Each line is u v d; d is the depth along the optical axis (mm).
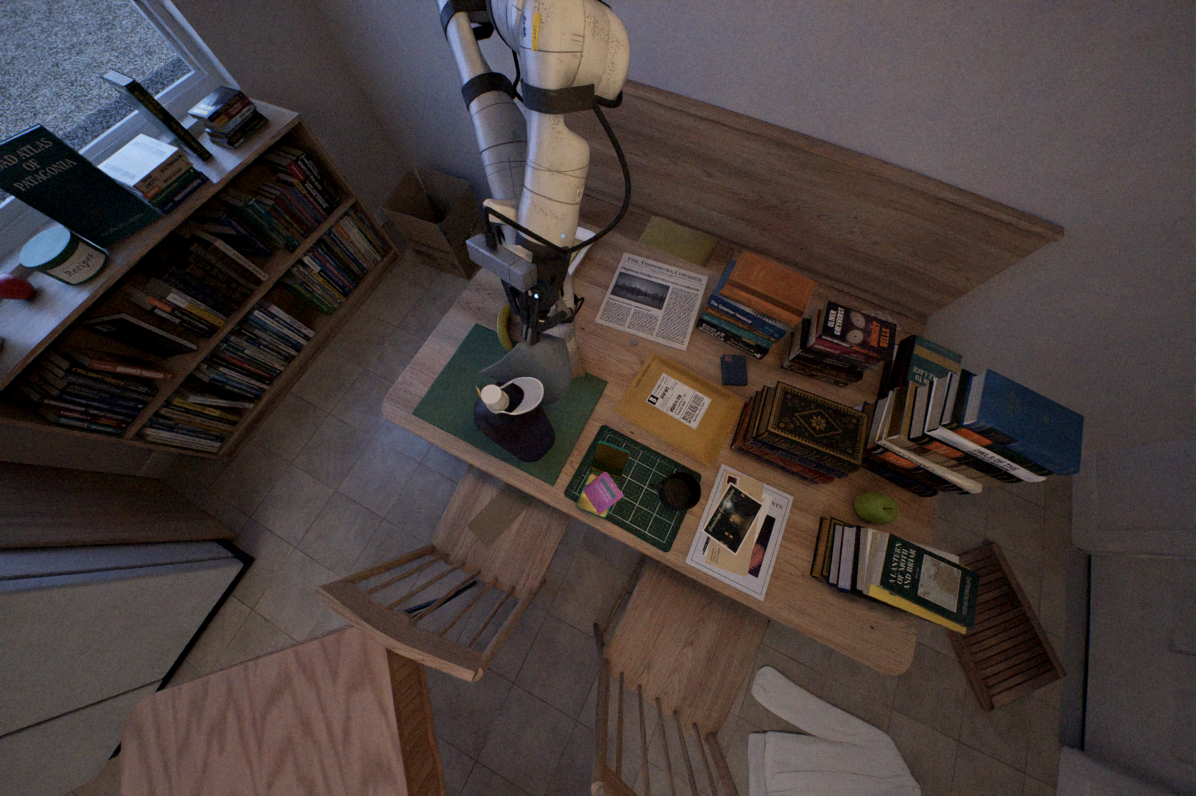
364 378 1708
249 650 1310
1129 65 633
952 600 567
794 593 724
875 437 724
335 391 1683
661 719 820
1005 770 1188
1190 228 780
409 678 726
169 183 1031
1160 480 1272
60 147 826
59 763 964
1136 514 1301
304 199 1398
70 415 1035
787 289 757
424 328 1806
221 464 1557
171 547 1189
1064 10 620
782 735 1228
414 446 1593
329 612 1360
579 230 1033
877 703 1266
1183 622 1105
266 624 1342
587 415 850
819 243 1263
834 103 926
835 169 1032
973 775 1185
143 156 1004
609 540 1463
